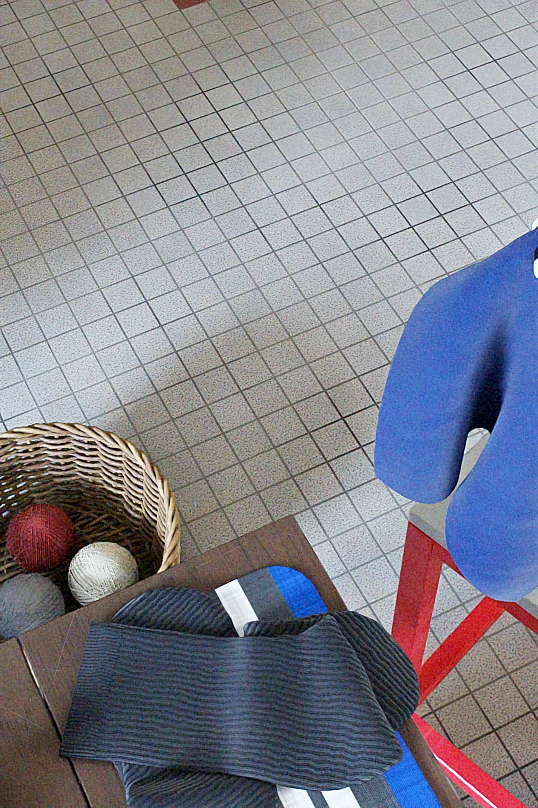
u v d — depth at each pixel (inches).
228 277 71.96
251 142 77.94
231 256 72.83
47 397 67.50
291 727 32.03
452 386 25.30
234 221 74.33
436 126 78.50
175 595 34.62
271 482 64.38
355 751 31.65
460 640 53.86
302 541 35.77
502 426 25.82
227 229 73.99
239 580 35.03
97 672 33.27
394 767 32.06
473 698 57.86
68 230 74.11
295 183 75.96
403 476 28.06
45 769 32.23
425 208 74.70
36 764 32.30
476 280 23.51
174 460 65.19
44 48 83.02
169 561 55.30
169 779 31.71
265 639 33.16
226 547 35.70
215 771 31.62
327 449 65.44
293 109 79.51
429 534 38.79
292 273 72.06
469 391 25.58
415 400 26.24
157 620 34.20
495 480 26.62
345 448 65.46
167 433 66.12
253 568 35.32
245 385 67.76
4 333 69.94
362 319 70.15
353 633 33.94
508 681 58.29
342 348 69.05
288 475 64.60
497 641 59.39
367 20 84.14
